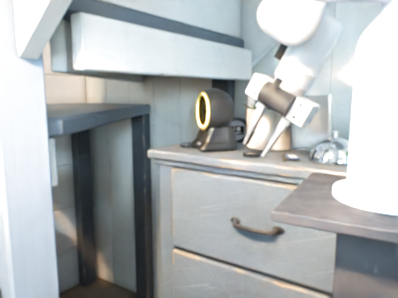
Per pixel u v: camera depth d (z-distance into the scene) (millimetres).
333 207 387
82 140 1621
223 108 809
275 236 711
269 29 613
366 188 354
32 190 608
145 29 728
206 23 980
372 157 382
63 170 1613
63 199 1627
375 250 387
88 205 1684
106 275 1769
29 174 601
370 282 394
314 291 688
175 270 876
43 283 642
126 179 1599
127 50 692
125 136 1566
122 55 682
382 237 327
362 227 334
